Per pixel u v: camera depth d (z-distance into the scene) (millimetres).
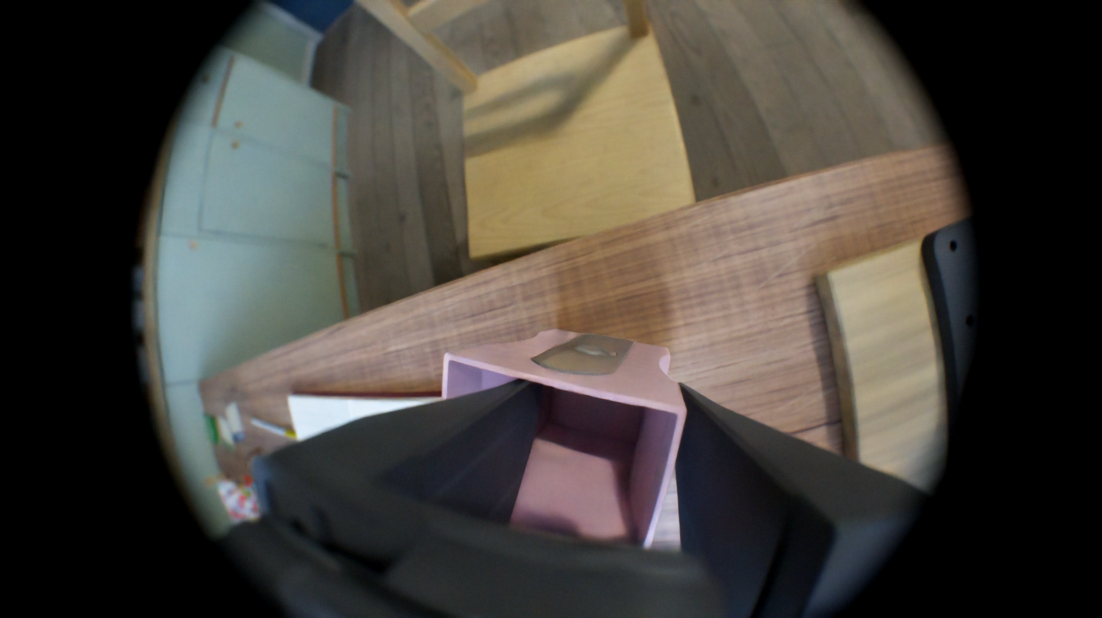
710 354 157
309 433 275
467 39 1110
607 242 176
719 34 770
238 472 449
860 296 114
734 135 778
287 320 939
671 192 427
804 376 138
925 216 109
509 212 518
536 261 191
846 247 130
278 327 900
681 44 816
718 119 792
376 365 245
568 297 184
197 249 653
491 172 531
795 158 718
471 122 548
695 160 821
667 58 835
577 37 939
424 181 1166
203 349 631
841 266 119
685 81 820
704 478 61
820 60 659
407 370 231
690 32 803
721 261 154
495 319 202
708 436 63
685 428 80
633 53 439
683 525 68
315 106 1166
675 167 424
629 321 172
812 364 137
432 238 1147
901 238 117
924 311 100
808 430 136
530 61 505
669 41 829
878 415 108
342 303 1200
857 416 113
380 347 242
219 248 728
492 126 531
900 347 105
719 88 785
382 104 1286
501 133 524
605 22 902
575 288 183
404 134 1218
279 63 1380
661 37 837
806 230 138
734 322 152
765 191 145
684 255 161
